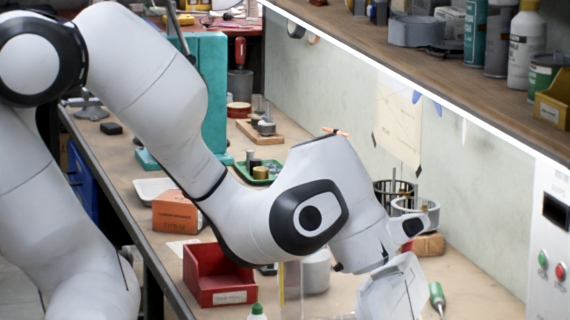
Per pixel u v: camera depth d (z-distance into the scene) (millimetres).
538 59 2196
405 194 2953
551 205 2177
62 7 6306
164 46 1630
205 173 1761
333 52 3655
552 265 2195
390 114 3273
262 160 3536
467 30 2452
